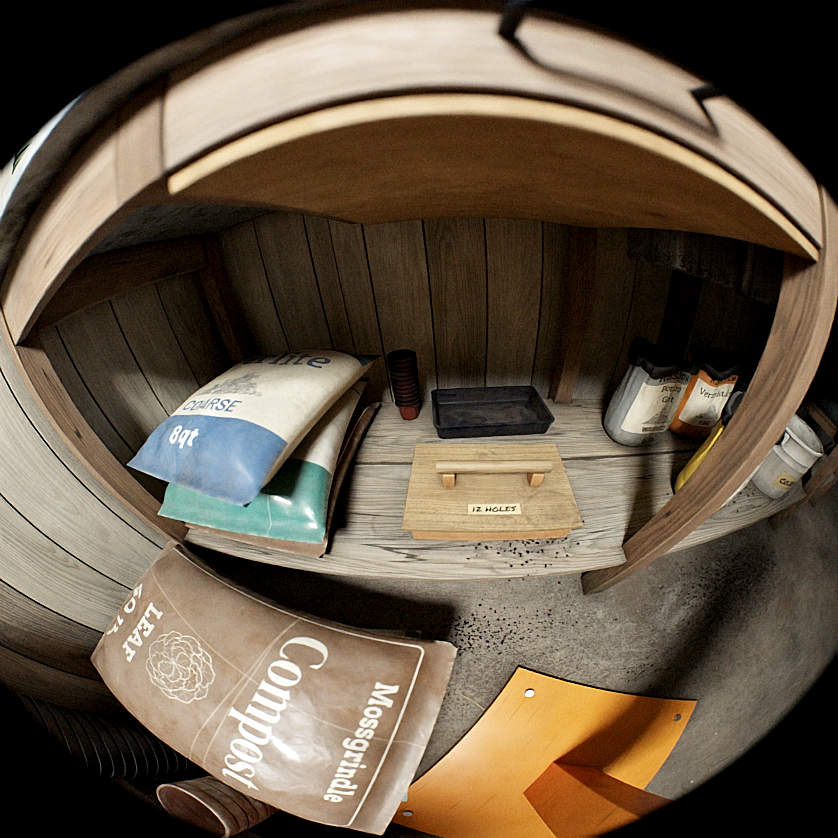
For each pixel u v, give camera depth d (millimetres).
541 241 500
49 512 194
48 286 75
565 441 598
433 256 565
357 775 88
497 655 387
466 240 528
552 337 677
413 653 254
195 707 116
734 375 376
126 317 363
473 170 123
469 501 448
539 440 612
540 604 464
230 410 352
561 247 501
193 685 143
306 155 76
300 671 197
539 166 99
